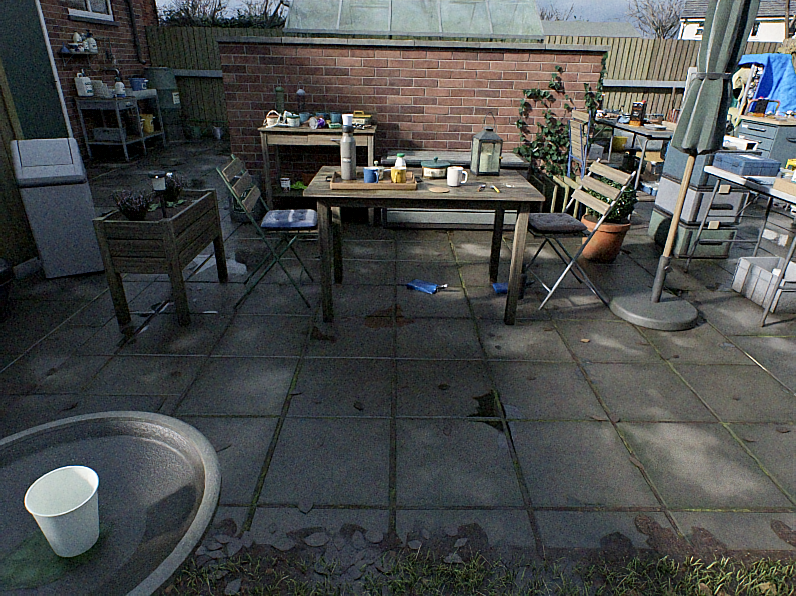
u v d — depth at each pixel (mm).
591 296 3217
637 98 9099
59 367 2353
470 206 2558
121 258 2583
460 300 3119
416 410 2121
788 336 2797
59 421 926
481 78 4453
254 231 4281
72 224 3196
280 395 2195
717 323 2910
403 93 4502
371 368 2406
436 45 4315
